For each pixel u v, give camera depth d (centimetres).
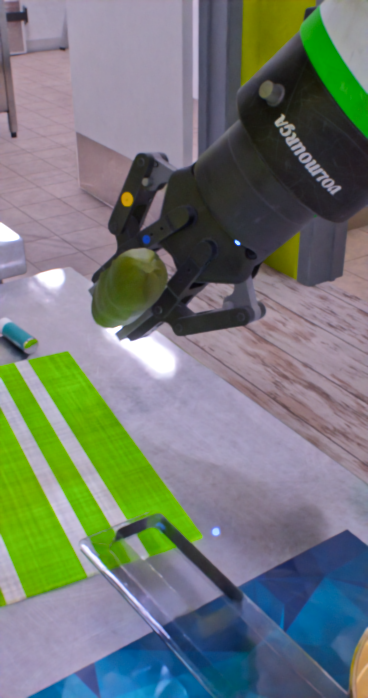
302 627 42.4
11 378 63.9
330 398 213.8
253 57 261.9
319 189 43.9
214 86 264.6
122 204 53.6
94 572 45.6
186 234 51.8
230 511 50.4
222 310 51.5
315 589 44.7
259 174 45.5
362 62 39.8
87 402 60.9
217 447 56.3
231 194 46.6
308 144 42.5
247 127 44.2
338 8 40.9
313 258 269.9
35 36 681.9
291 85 42.4
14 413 59.6
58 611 43.4
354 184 43.8
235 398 61.7
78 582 45.2
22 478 52.9
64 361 66.2
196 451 55.9
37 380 63.6
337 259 276.8
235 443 56.7
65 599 44.1
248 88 45.1
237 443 56.7
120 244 55.0
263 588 44.8
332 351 235.8
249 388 218.1
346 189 44.0
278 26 251.8
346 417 206.0
